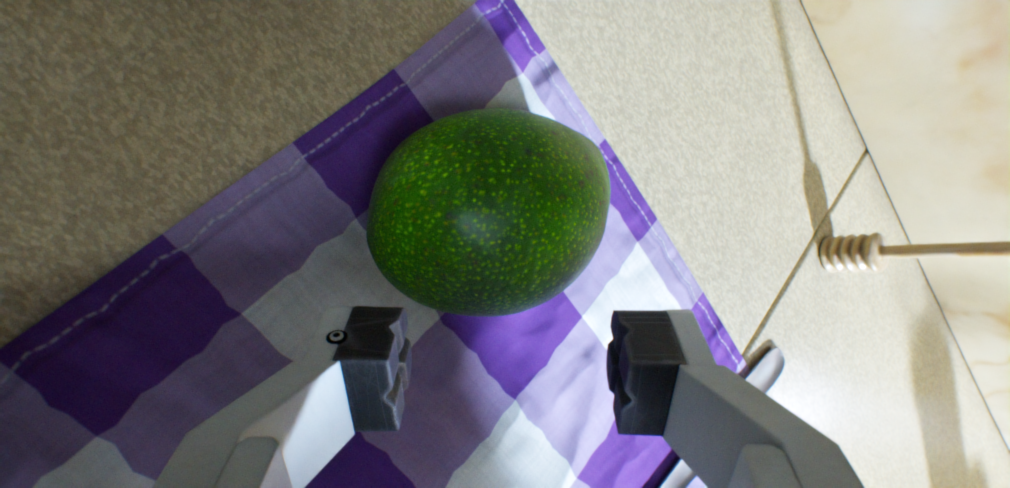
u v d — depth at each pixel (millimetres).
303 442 90
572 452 205
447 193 122
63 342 129
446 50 184
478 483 184
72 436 129
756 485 71
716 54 260
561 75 209
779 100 285
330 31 165
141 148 139
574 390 206
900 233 348
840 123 316
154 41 141
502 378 190
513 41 198
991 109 277
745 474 74
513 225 124
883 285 334
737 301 260
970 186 307
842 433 304
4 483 123
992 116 279
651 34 237
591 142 169
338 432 98
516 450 192
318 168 161
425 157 126
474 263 125
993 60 264
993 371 379
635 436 222
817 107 304
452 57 185
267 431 82
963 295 354
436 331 178
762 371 265
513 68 198
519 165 126
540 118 145
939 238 339
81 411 130
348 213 165
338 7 166
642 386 95
